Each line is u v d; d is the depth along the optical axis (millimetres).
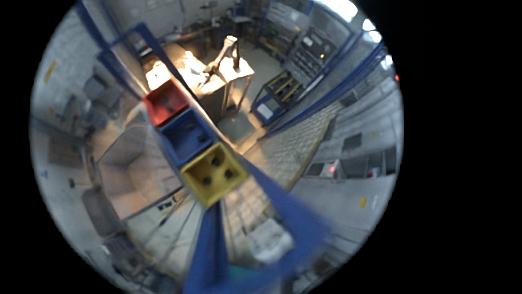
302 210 83
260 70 2480
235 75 1054
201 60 2575
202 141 414
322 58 1196
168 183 1158
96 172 1499
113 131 1928
